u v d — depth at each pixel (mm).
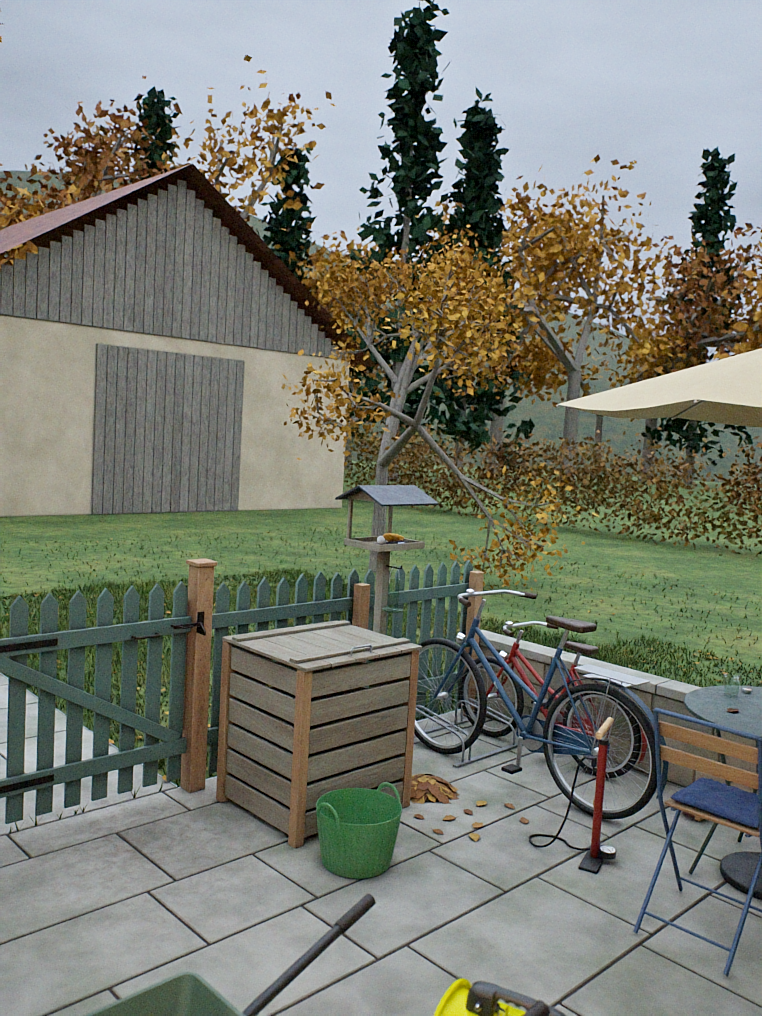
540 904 3399
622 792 4542
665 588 11120
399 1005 2752
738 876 3637
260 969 2893
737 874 3652
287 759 3787
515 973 2951
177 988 1918
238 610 4375
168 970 2860
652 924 3303
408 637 5268
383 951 3032
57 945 2959
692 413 4451
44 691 3714
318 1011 2701
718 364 3546
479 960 3012
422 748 5012
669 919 3346
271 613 4494
